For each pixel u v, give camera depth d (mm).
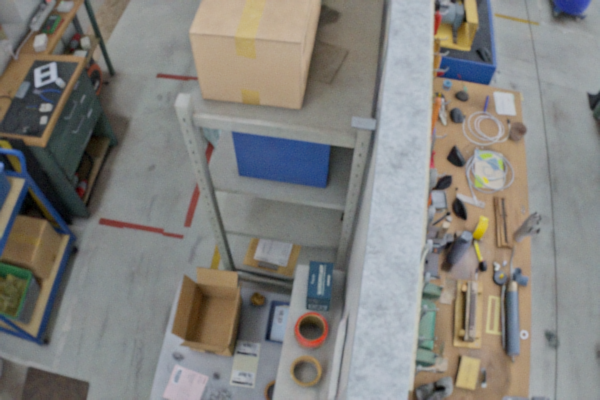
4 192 2417
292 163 1626
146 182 3527
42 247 2832
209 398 2051
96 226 3360
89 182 3400
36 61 2908
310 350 1648
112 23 4298
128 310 3090
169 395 2050
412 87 1155
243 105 1415
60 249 3035
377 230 984
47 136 2658
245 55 1254
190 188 3509
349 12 1603
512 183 2531
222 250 2070
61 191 3105
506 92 2820
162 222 3383
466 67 2805
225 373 2104
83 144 3121
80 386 2842
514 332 2110
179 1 4432
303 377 1612
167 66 4044
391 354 871
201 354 2141
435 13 1709
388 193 1022
